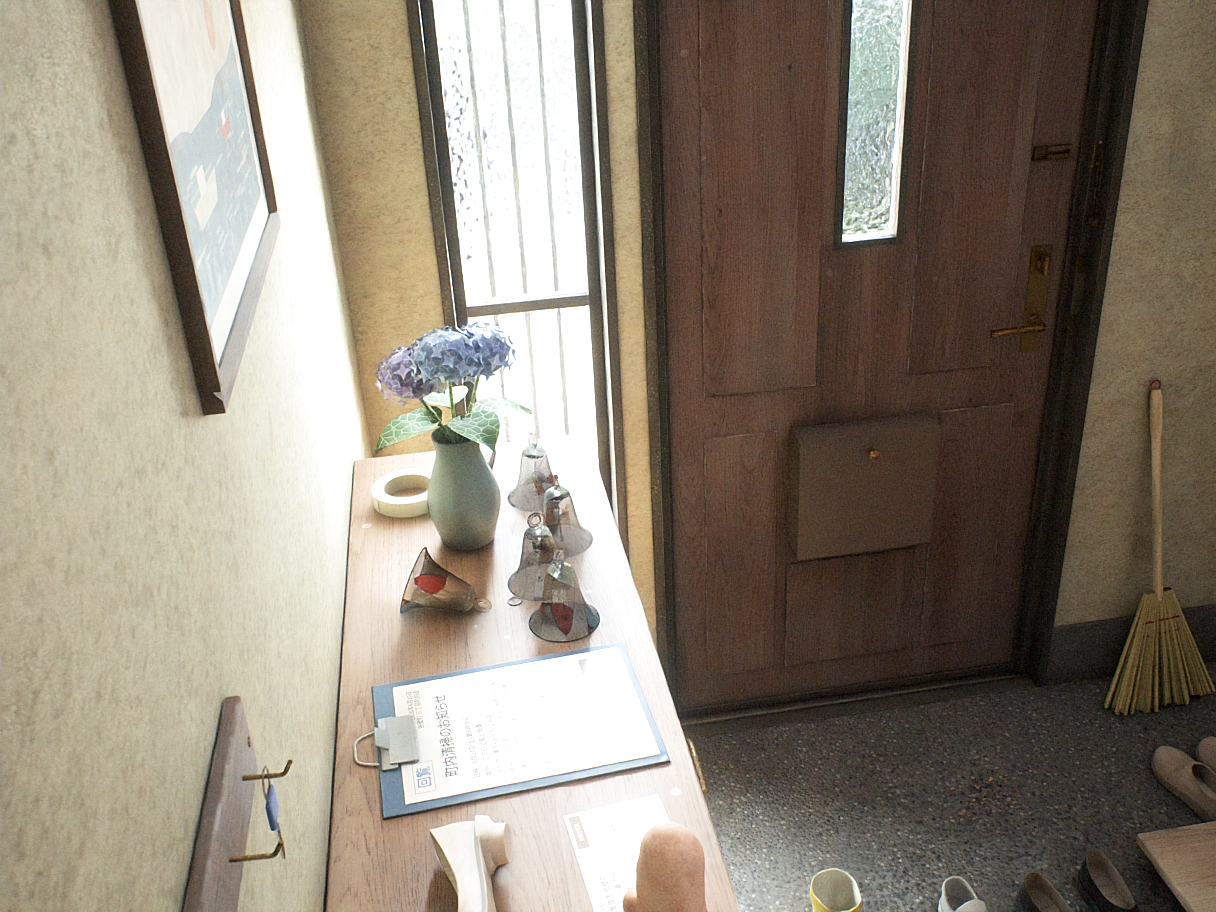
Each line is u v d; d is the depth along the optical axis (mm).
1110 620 2974
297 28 1943
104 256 686
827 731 2927
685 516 2729
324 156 2159
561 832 1252
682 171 2362
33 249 568
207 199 972
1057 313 2636
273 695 1049
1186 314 2612
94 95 704
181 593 771
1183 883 2355
